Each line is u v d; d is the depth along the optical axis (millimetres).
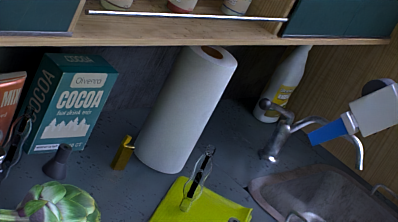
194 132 1485
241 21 1456
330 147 1949
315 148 1929
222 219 1435
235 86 1932
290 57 1871
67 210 1114
